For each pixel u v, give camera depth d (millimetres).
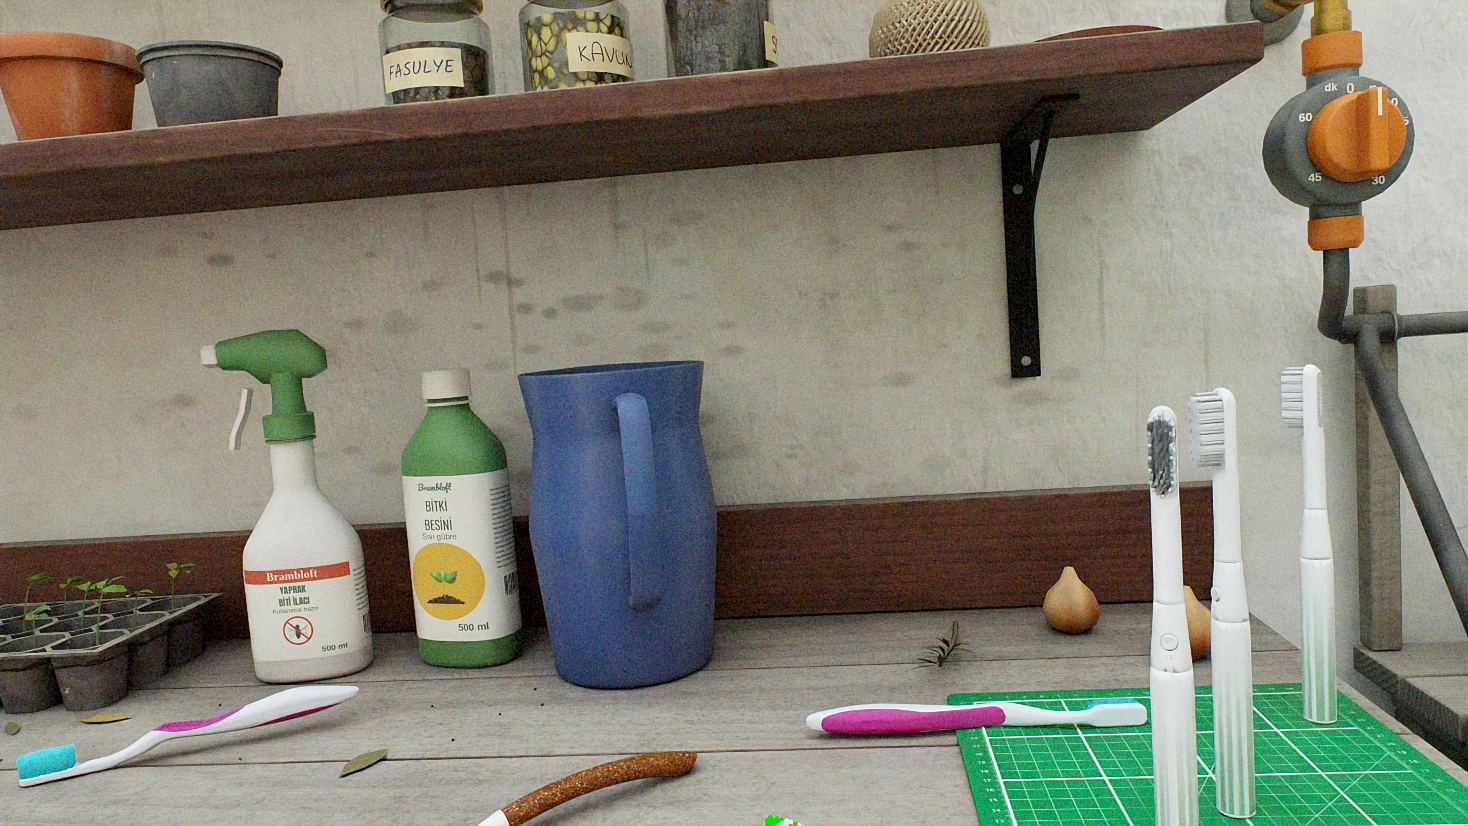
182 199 758
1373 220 748
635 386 638
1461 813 433
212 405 853
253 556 714
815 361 798
